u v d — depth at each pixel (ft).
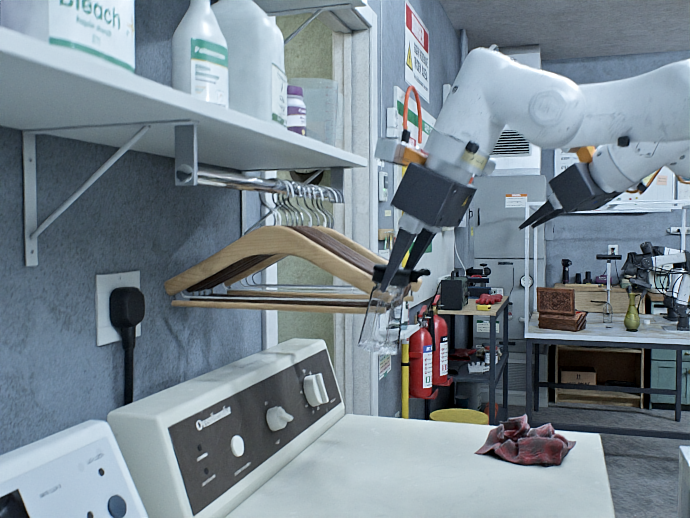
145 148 3.798
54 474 2.562
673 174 17.301
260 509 3.354
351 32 8.621
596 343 12.449
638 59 17.488
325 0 4.816
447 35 14.408
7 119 2.783
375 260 4.418
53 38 2.138
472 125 2.460
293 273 9.951
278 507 3.378
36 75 2.003
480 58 2.437
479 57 2.441
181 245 4.396
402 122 10.157
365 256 4.436
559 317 13.109
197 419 3.286
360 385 8.772
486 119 2.457
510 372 16.874
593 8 13.918
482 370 12.485
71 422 3.411
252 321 5.417
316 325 9.873
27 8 2.123
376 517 3.256
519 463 3.963
